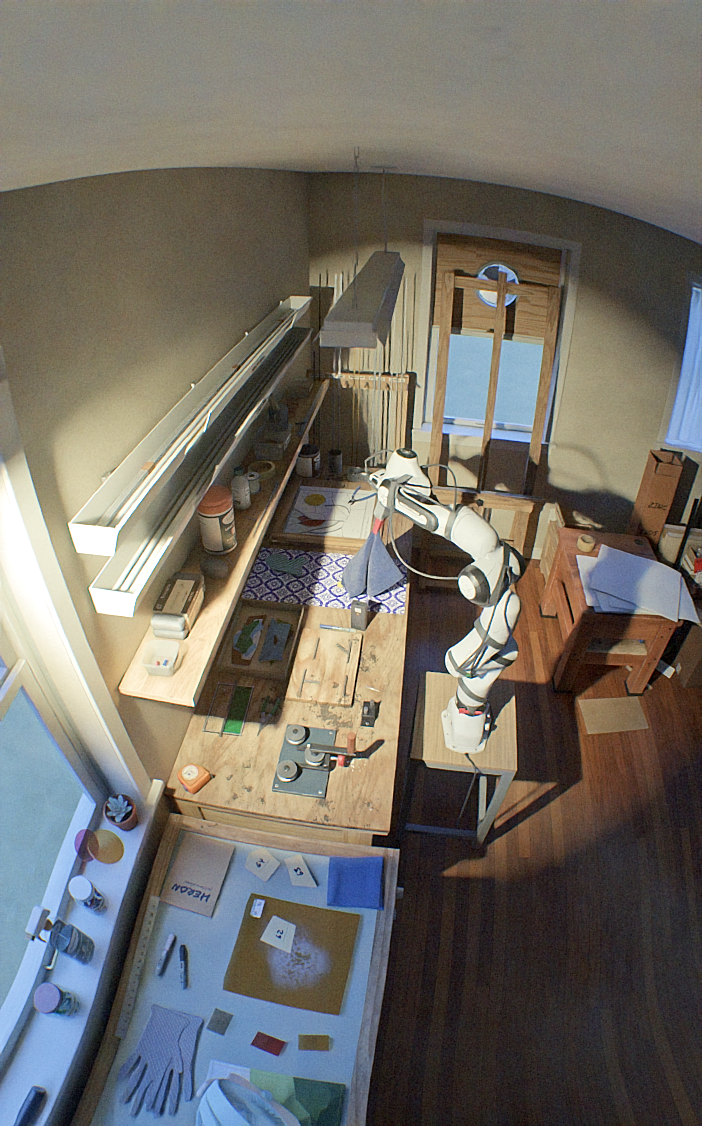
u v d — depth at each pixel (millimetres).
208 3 142
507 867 2131
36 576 879
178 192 1172
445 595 3541
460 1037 1496
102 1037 941
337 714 1755
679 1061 1342
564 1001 1561
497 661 1713
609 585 2656
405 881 2104
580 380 3046
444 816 2351
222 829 1444
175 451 1186
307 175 2506
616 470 3356
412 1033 1531
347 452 3570
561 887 2023
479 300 2972
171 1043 903
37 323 774
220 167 1389
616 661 2742
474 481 3570
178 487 1466
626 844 2146
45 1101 727
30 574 879
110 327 1022
